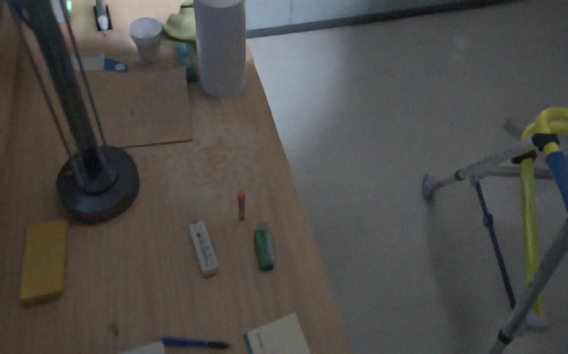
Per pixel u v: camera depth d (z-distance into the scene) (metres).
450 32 2.820
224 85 1.123
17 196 0.936
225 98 1.152
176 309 0.818
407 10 2.848
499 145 2.273
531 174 1.411
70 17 1.273
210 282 0.853
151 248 0.886
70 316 0.799
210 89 1.140
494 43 2.781
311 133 2.233
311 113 2.317
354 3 2.611
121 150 0.980
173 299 0.829
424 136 2.274
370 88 2.463
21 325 0.786
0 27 1.163
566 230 1.127
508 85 2.554
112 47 1.235
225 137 1.073
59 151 1.012
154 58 1.196
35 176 0.968
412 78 2.536
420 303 1.742
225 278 0.859
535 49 2.770
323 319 0.826
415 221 1.965
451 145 2.250
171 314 0.812
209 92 1.149
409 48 2.697
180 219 0.930
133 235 0.901
